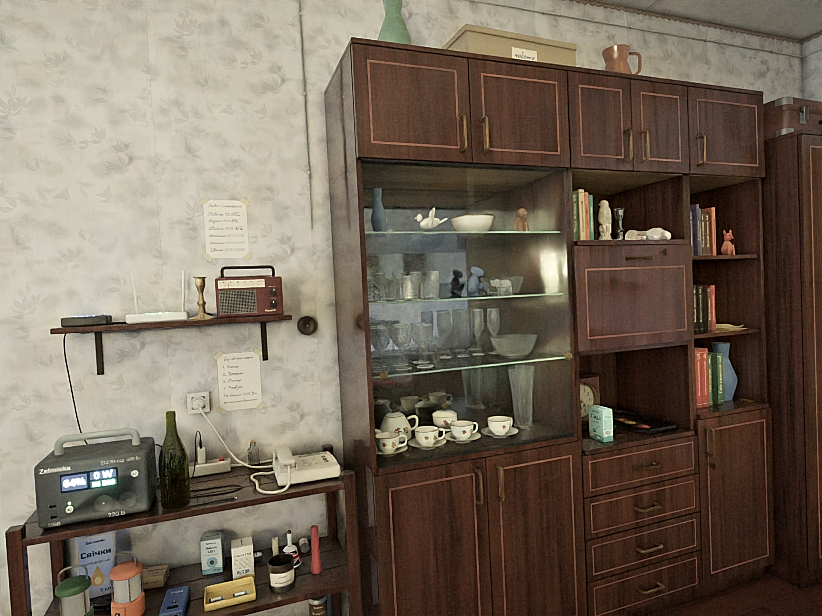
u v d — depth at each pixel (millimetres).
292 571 1672
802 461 2190
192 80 1842
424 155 1679
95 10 1735
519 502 1822
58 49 1699
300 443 1993
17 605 1363
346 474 1670
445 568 1724
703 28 2696
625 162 1967
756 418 2235
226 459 1854
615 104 1947
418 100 1669
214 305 1878
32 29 1674
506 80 1781
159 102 1806
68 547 1728
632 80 1973
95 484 1449
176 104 1825
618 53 2146
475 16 2232
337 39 2023
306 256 1992
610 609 1970
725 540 2179
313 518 2014
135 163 1782
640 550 1986
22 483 1680
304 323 1967
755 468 2237
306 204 1989
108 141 1753
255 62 1916
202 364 1866
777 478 2294
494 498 1786
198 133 1851
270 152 1940
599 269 1929
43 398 1697
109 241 1758
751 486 2229
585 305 1910
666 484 2060
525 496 1830
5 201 1654
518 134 1801
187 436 1852
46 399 1700
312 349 2004
